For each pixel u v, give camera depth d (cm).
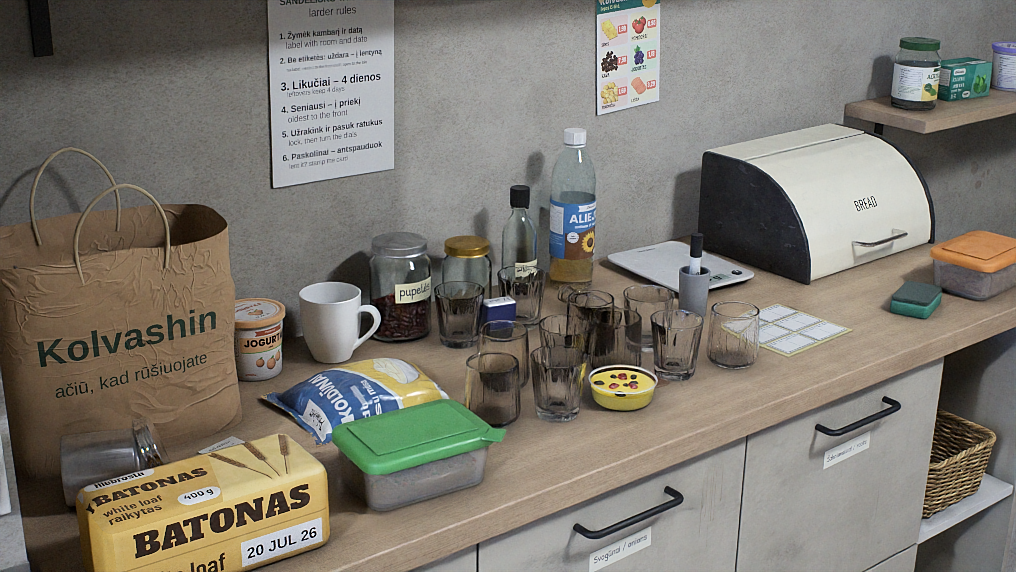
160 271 158.1
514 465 162.6
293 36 185.6
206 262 161.8
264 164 189.0
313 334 188.5
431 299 215.5
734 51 243.9
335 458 163.7
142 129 175.9
